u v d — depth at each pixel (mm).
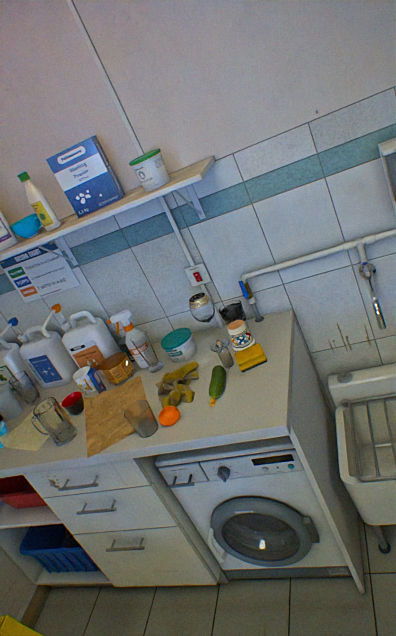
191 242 1672
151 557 1749
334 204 1489
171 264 1738
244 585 1812
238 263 1674
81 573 2050
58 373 1948
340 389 1768
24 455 1637
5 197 1754
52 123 1563
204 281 1732
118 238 1729
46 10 1385
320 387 1850
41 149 1620
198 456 1498
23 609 2051
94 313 1942
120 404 1653
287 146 1428
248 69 1349
